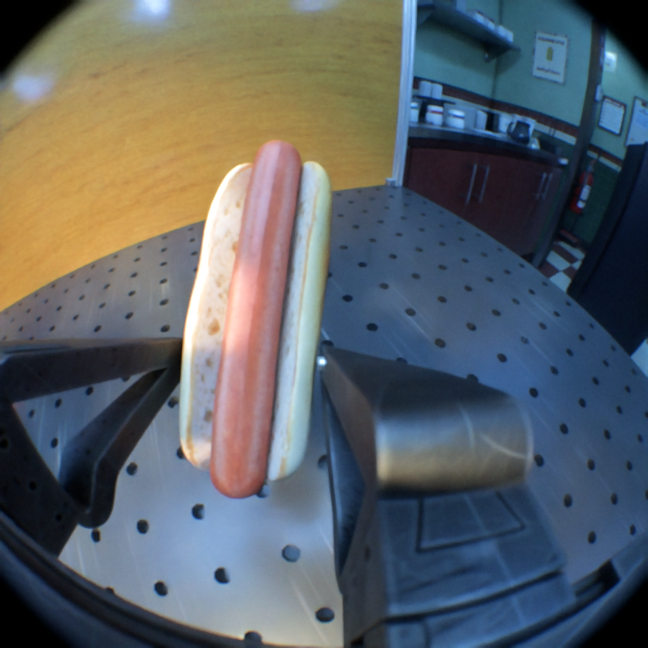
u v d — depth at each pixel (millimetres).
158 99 289
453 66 1138
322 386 89
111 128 279
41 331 278
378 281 335
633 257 731
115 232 399
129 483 164
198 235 433
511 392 223
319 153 488
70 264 379
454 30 931
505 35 843
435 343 276
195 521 152
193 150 380
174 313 299
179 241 423
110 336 273
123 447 62
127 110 274
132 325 286
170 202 422
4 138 159
